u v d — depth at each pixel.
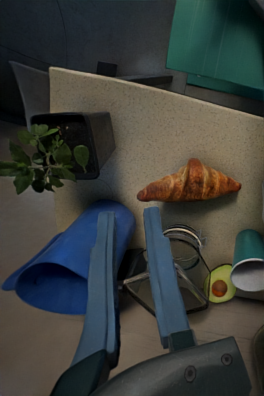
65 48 0.955
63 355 0.339
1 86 1.043
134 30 0.922
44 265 0.308
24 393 0.321
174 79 1.010
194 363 0.080
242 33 0.318
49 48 0.959
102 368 0.084
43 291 0.304
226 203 0.409
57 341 0.349
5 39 0.964
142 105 0.341
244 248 0.378
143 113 0.346
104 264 0.124
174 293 0.116
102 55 0.968
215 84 0.999
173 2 0.871
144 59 0.977
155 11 0.887
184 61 0.338
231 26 0.314
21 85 0.690
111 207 0.392
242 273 0.402
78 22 0.910
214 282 0.451
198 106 0.338
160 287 0.118
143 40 0.941
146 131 0.357
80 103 0.341
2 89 1.048
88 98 0.338
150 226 0.156
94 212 0.368
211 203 0.410
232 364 0.081
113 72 0.961
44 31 0.935
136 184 0.399
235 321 0.459
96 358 0.084
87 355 0.087
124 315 0.406
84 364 0.083
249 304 0.507
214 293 0.442
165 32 0.926
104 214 0.158
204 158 0.373
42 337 0.352
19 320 0.368
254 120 0.344
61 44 0.949
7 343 0.351
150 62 0.982
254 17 0.307
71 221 0.442
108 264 0.126
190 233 0.416
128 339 0.367
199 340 0.402
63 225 0.448
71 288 0.332
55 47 0.955
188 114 0.344
